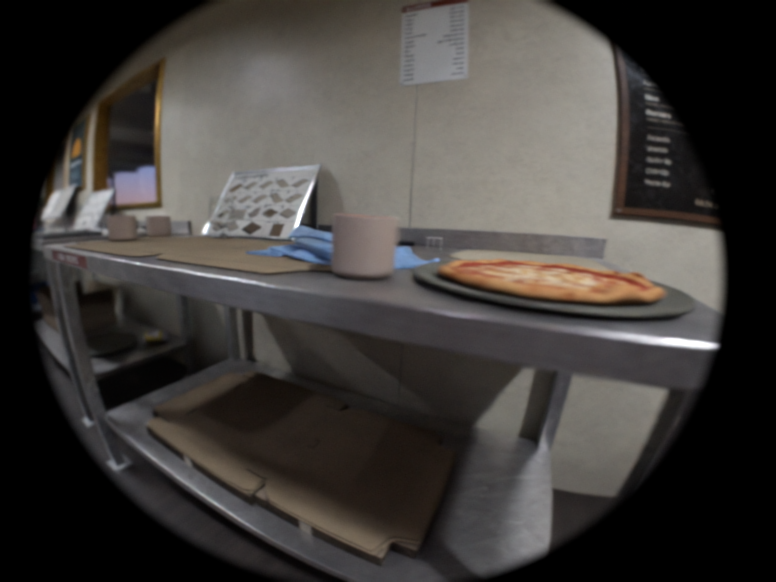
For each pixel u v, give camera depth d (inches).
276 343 51.96
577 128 28.55
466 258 24.19
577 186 29.65
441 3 31.10
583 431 33.28
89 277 84.64
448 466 28.68
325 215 43.14
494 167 32.79
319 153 41.76
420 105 34.84
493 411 37.74
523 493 26.70
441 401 40.62
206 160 51.78
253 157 46.95
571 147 29.17
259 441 31.16
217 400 38.10
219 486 26.33
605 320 8.72
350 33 36.58
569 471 34.63
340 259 13.57
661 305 10.05
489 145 32.56
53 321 57.55
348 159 40.06
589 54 26.26
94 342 54.51
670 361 6.98
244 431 32.56
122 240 31.22
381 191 38.91
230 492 25.70
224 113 48.17
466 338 9.32
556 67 28.04
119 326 65.53
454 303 10.30
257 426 33.64
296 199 40.07
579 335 7.93
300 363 50.40
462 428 37.30
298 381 47.61
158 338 57.83
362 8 35.19
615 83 25.93
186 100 51.89
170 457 29.15
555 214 31.07
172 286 15.59
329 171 41.60
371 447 31.30
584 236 30.23
